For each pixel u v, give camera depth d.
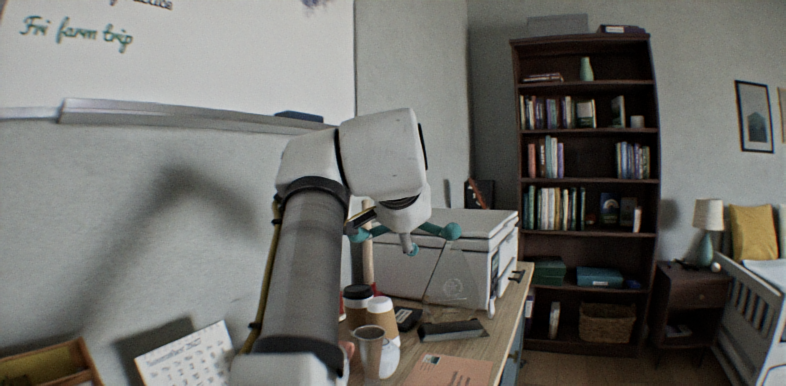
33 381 0.197
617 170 1.615
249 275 0.629
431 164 1.504
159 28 0.416
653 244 1.505
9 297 0.221
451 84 1.777
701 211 1.357
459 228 0.430
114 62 0.359
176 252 0.487
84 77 0.319
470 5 2.137
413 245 0.547
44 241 0.286
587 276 1.708
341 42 0.860
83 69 0.315
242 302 0.610
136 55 0.390
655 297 1.541
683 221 1.606
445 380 0.494
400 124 0.287
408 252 0.502
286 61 0.685
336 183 0.277
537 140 2.016
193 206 0.518
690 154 1.548
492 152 2.193
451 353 0.582
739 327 0.967
